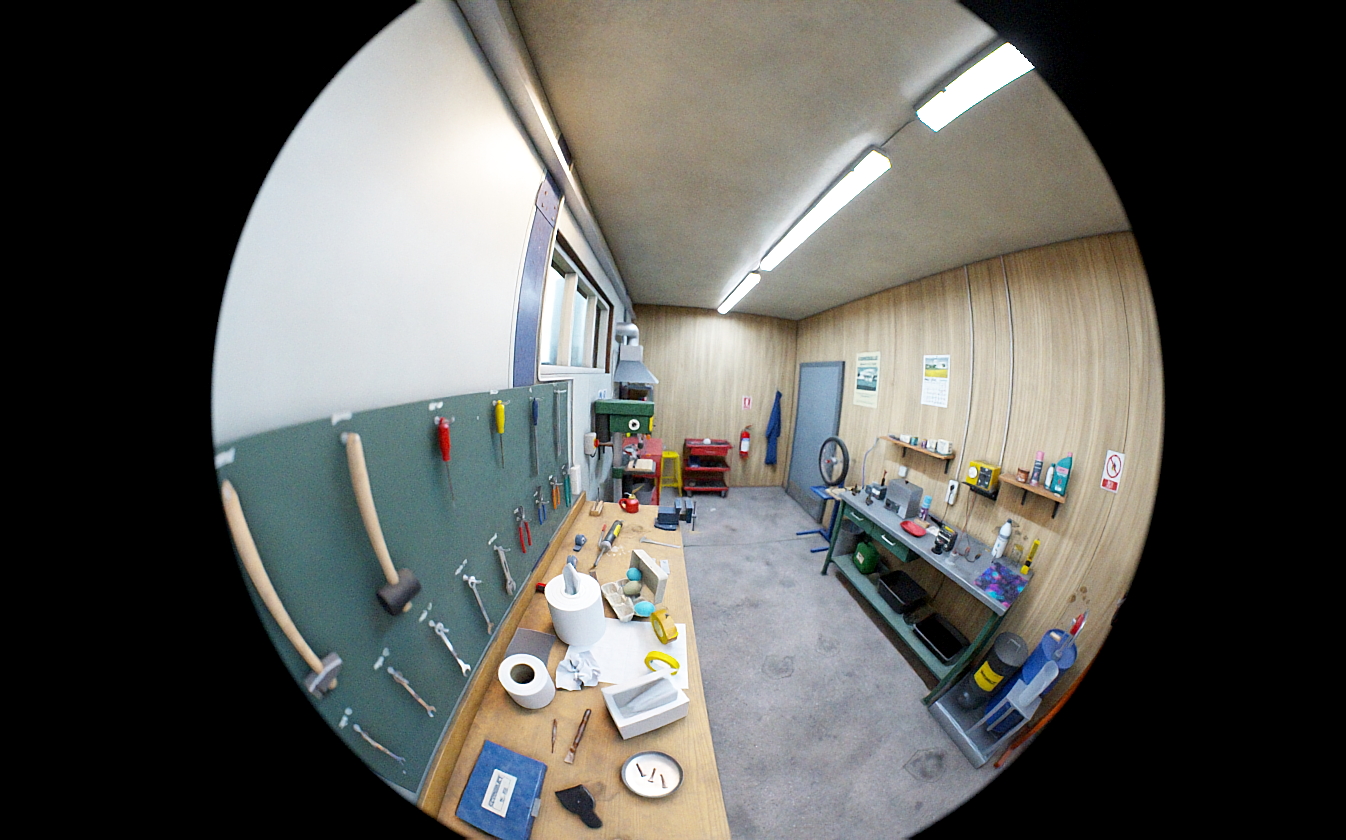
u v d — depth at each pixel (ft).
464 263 1.637
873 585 5.616
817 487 9.673
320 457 0.439
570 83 1.571
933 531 4.310
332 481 0.503
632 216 5.227
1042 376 2.189
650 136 2.782
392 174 0.556
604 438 6.899
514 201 2.094
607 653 2.213
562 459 4.445
